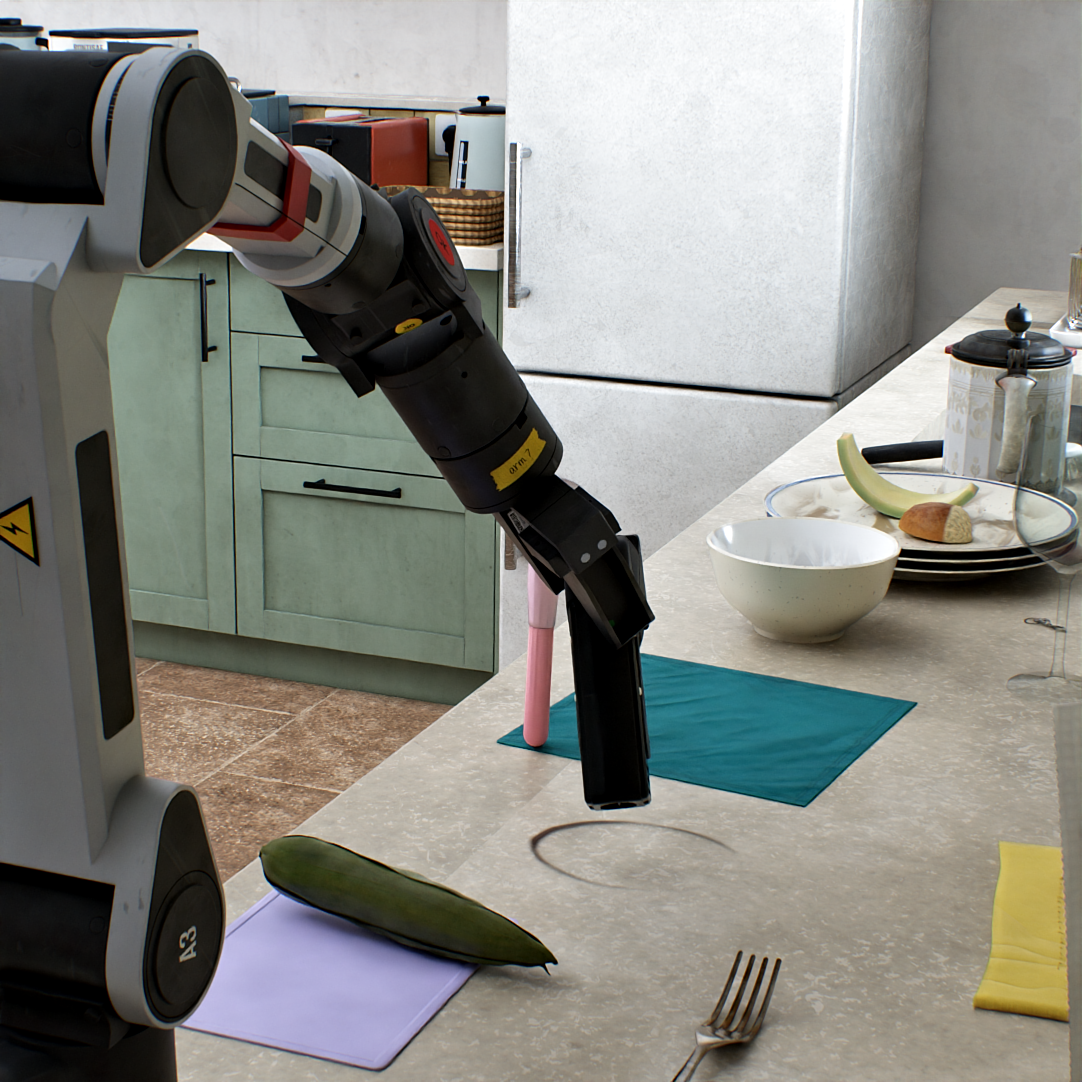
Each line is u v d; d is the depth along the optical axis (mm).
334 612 4042
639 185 3499
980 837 1191
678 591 1656
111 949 725
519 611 3776
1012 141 3912
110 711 723
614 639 1023
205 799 3576
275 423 3989
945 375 2575
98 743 717
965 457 1927
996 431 1904
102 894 736
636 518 3647
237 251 864
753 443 3534
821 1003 995
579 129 3514
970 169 3954
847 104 3342
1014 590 1675
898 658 1503
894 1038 963
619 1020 976
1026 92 3881
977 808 1233
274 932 1056
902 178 3789
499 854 1158
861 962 1038
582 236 3558
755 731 1351
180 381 4045
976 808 1233
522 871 1137
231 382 4002
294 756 3779
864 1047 955
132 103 671
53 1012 747
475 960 1015
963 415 1923
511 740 1328
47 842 734
